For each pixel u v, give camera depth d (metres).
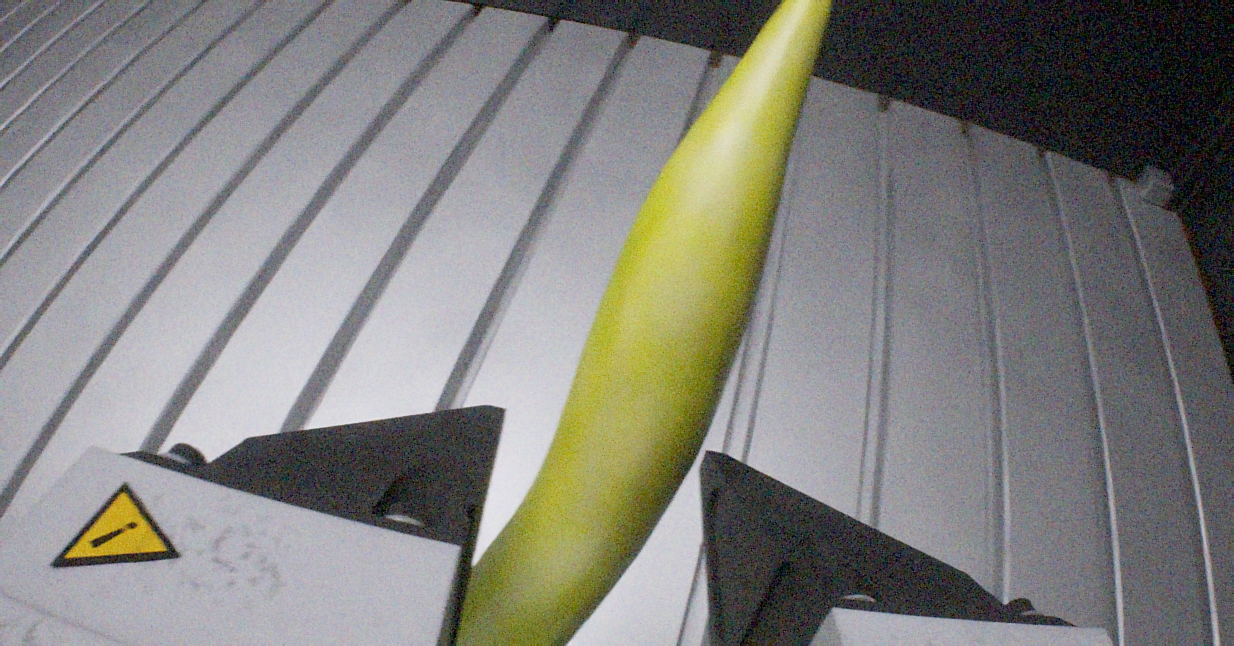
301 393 0.275
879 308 0.333
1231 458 0.274
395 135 0.373
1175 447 0.278
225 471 0.069
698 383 0.105
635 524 0.111
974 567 0.243
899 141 0.397
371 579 0.058
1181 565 0.242
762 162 0.102
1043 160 0.412
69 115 0.385
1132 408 0.290
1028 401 0.290
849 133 0.397
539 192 0.350
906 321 0.314
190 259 0.313
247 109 0.386
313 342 0.289
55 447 0.248
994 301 0.326
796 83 0.105
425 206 0.349
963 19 0.368
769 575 0.088
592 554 0.112
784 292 0.320
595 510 0.110
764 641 0.086
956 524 0.254
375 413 0.271
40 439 0.253
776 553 0.087
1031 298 0.328
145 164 0.354
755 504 0.105
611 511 0.109
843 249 0.339
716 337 0.103
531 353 0.292
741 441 0.286
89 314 0.290
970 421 0.283
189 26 0.447
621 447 0.106
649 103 0.401
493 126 0.381
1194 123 0.352
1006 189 0.380
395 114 0.385
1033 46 0.363
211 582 0.053
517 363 0.289
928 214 0.360
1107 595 0.243
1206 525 0.253
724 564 0.109
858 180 0.372
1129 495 0.262
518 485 0.257
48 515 0.052
